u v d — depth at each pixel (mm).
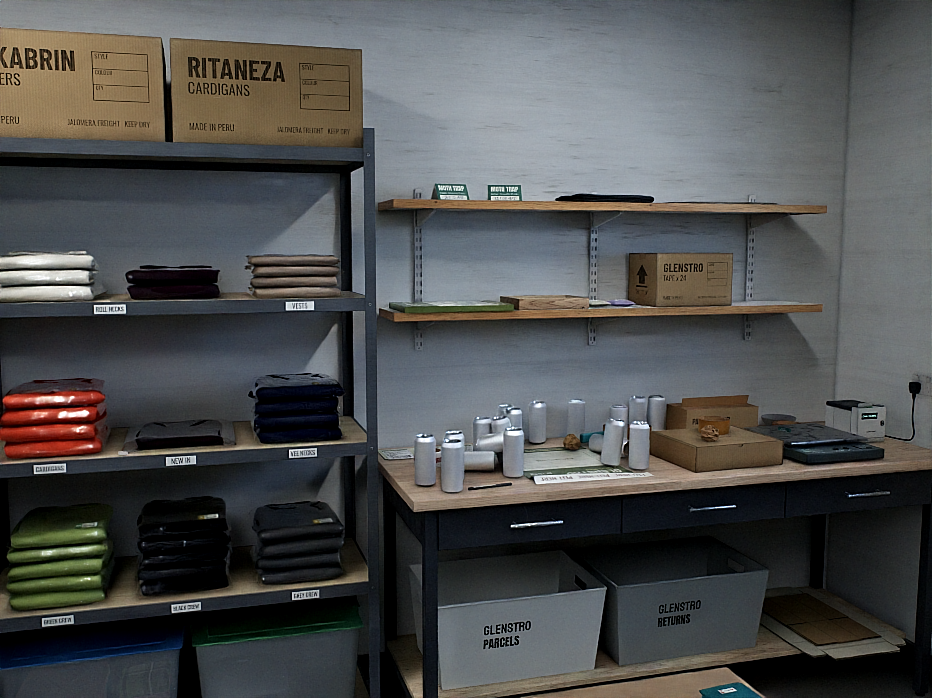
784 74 3687
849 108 3781
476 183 3378
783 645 3326
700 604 3208
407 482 2875
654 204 3282
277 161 3058
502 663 3031
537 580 3438
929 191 3384
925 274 3415
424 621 2764
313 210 3222
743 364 3781
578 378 3579
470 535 2765
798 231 3785
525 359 3508
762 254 3750
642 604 3140
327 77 2739
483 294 3432
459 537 2756
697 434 3192
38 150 2507
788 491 3070
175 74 2618
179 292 2683
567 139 3458
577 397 3587
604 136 3499
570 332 3548
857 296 3771
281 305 2737
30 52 2508
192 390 3174
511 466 2914
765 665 3582
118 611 2701
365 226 2779
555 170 3458
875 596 3724
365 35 3207
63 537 2678
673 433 3210
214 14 3060
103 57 2562
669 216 3613
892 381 3595
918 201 3437
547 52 3399
